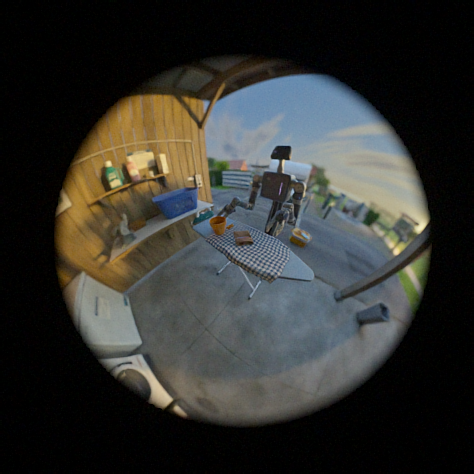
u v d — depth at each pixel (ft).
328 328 2.305
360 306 2.547
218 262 5.004
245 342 2.329
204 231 2.537
